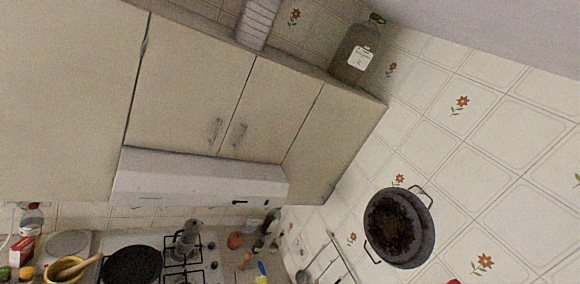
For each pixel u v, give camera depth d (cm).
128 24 66.1
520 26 56.7
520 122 82.8
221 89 85.3
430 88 108.9
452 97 101.0
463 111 96.8
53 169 79.4
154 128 84.0
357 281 122.3
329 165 131.6
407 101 116.7
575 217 70.1
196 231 135.8
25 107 67.9
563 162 73.7
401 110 118.4
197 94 83.1
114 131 79.8
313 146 118.7
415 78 115.5
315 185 136.8
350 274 121.7
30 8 58.0
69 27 62.2
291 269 164.8
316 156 123.6
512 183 81.8
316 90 100.9
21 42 60.6
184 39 72.7
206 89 83.3
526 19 52.0
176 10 83.6
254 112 95.4
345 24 125.5
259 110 95.8
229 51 79.3
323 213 149.2
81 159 80.8
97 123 76.6
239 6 102.8
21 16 58.2
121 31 66.4
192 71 78.4
